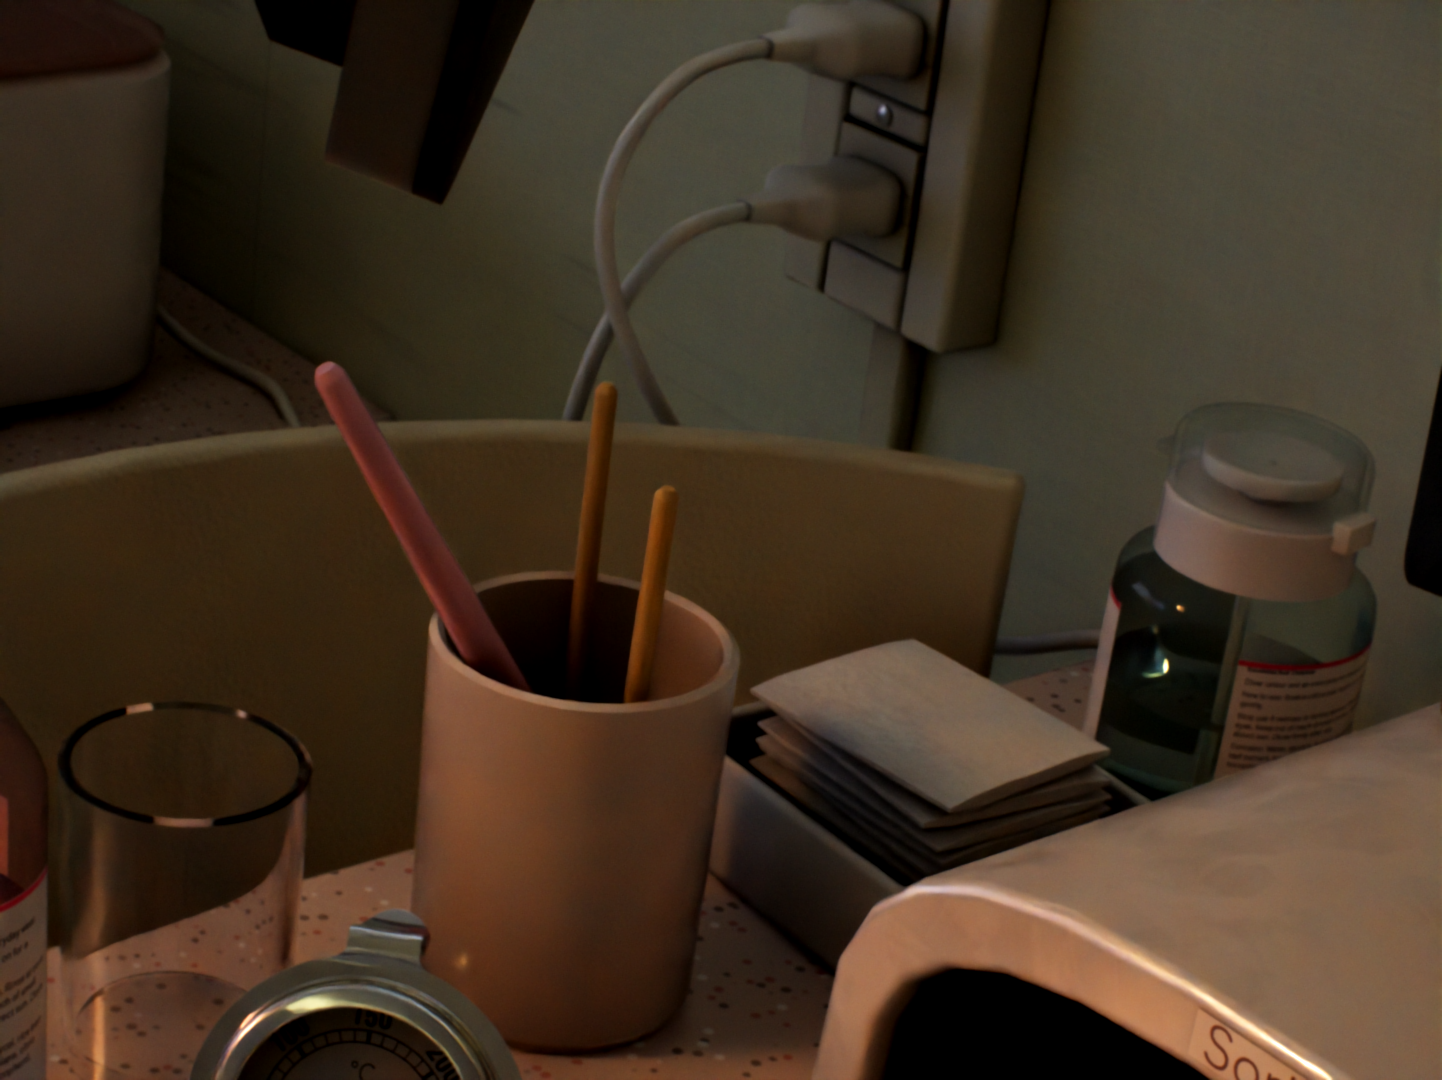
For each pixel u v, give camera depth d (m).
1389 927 0.473
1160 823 0.511
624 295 0.786
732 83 0.905
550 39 0.973
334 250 1.100
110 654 0.714
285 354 1.123
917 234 0.820
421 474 0.746
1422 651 0.737
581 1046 0.579
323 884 0.627
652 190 0.945
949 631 0.772
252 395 1.082
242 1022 0.502
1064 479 0.825
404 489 0.534
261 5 0.153
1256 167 0.750
